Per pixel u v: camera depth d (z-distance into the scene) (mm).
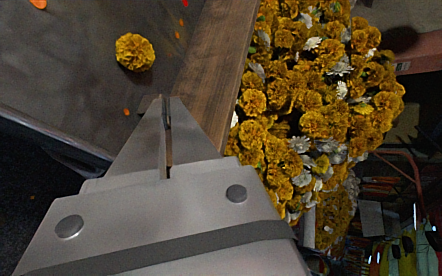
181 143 115
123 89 302
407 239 3966
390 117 492
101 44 274
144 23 332
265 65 428
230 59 358
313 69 478
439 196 3933
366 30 499
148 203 65
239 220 59
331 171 491
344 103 442
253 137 373
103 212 63
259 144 378
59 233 56
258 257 51
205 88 352
